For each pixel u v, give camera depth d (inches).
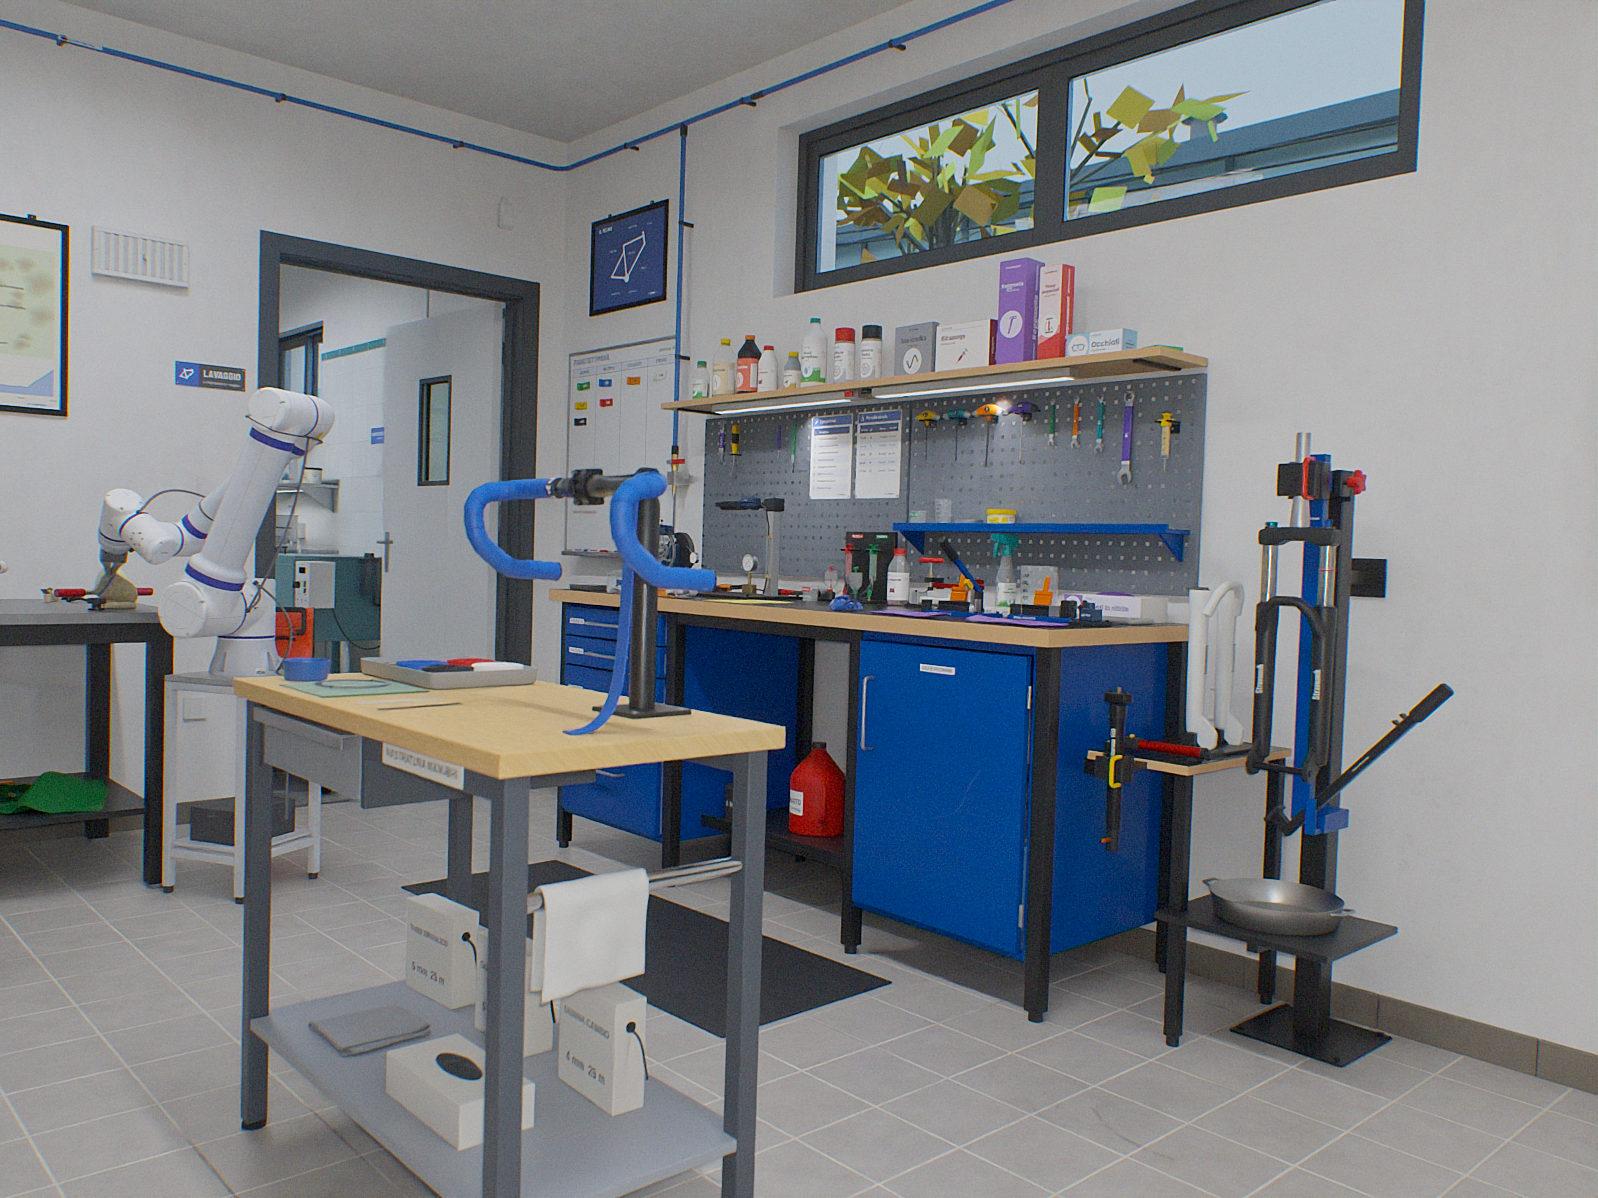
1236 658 123.11
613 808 159.62
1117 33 137.56
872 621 124.06
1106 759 106.42
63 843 164.65
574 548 211.86
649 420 195.62
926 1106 94.06
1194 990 121.49
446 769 64.77
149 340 171.82
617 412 202.19
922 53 153.63
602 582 206.43
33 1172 80.36
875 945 132.38
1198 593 112.99
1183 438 126.39
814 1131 89.43
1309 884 109.64
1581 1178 86.00
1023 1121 92.06
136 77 169.14
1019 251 142.71
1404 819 111.25
